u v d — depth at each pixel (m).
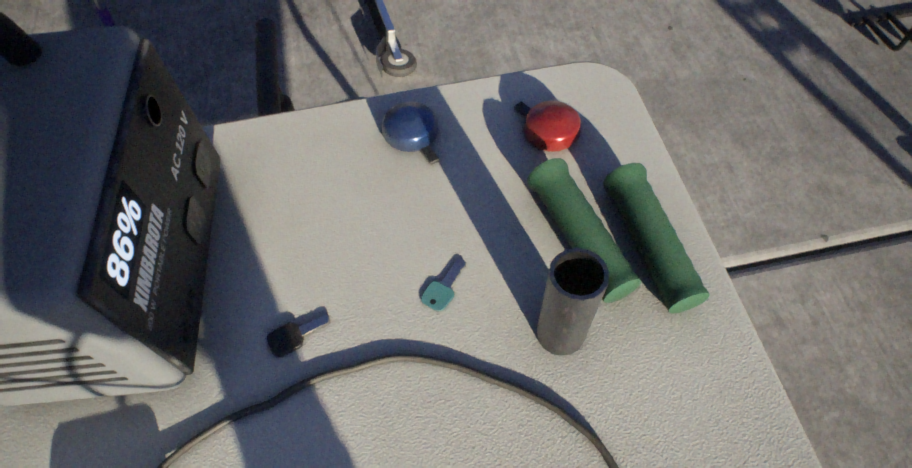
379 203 0.528
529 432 0.423
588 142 0.553
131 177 0.376
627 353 0.450
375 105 0.587
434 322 0.469
